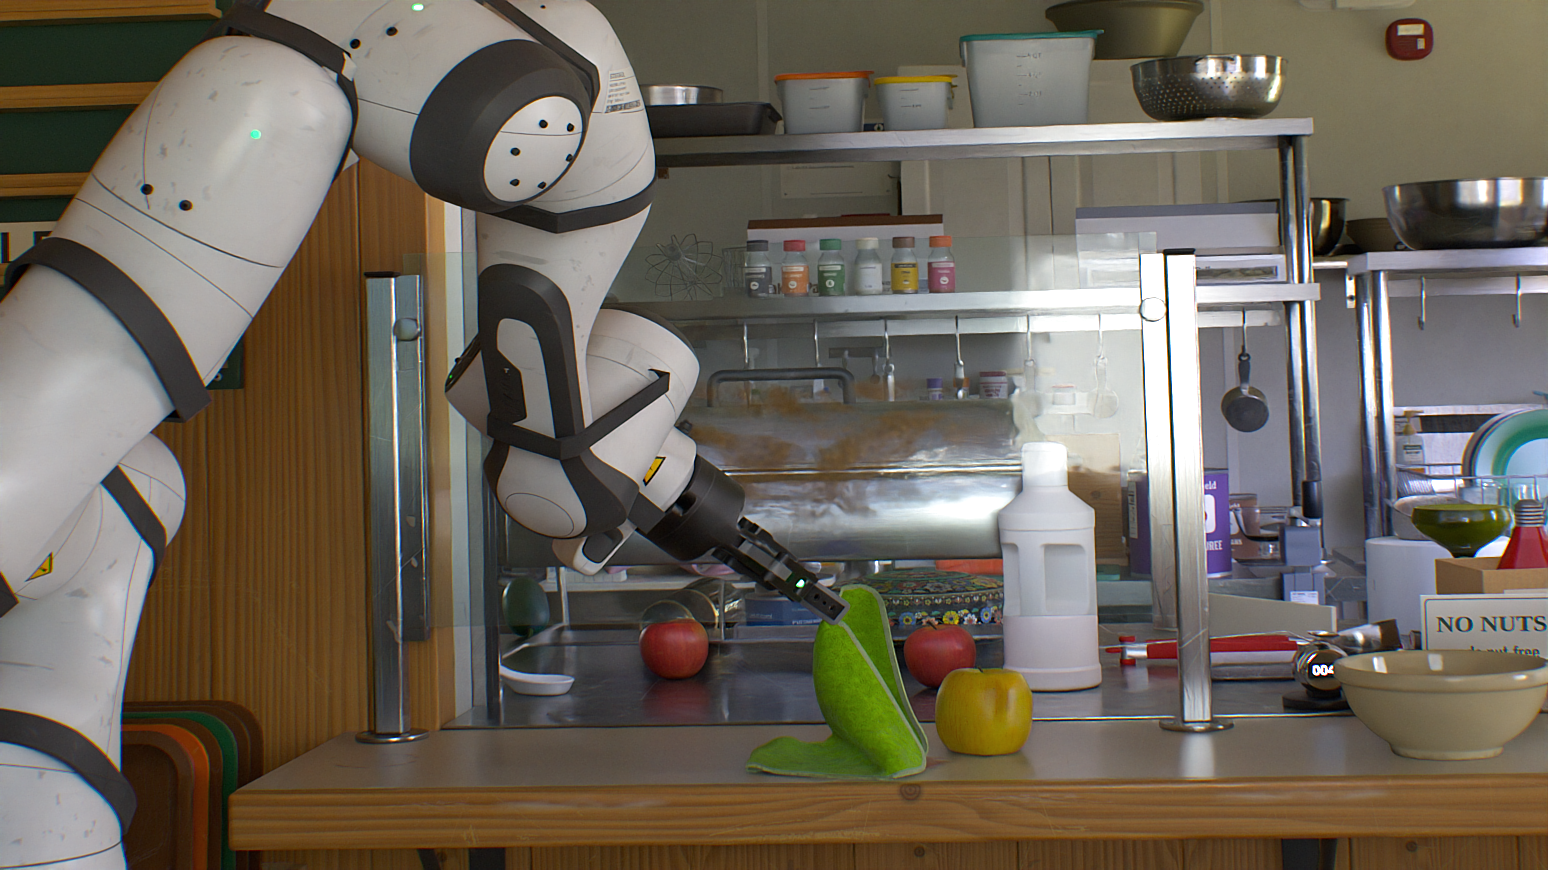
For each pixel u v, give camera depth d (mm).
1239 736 1862
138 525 1261
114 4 2011
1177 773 1701
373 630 1959
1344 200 6149
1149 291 1931
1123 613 4048
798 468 2276
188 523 2033
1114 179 6090
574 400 1469
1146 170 6085
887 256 4120
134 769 1812
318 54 1220
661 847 1991
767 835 1686
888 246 4107
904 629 2443
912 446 2277
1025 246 6103
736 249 6474
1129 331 6387
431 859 1799
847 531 2280
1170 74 3950
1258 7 6403
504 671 2260
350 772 1798
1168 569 1919
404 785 1733
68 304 1174
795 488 2285
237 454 2033
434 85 1216
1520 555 2195
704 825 1690
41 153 2044
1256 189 6380
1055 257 6090
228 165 1172
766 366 6453
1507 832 1650
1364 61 6376
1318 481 3403
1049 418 6391
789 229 4097
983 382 6327
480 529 2138
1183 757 1770
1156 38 6080
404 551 1965
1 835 1178
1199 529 1914
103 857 1215
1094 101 6103
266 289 1222
